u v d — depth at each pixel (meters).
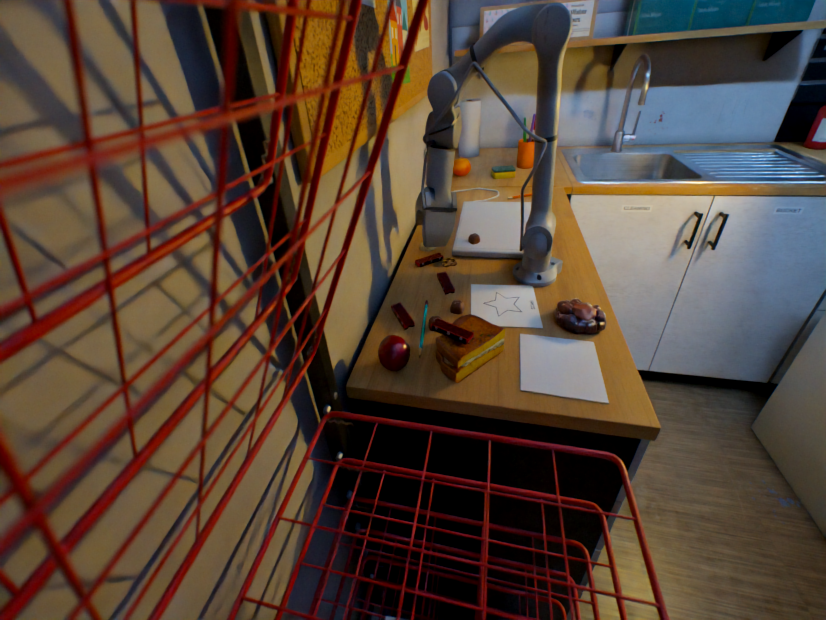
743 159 1.480
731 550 1.183
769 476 1.364
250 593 0.414
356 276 0.689
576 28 1.458
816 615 1.042
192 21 0.293
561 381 0.599
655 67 1.598
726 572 1.137
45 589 0.214
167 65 0.273
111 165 0.237
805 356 1.289
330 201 0.560
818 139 1.489
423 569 0.703
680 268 1.423
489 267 0.918
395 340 0.620
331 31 0.488
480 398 0.585
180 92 0.286
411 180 1.102
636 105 1.683
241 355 0.375
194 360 0.315
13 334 0.166
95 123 0.226
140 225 0.259
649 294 1.506
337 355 0.621
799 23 1.293
